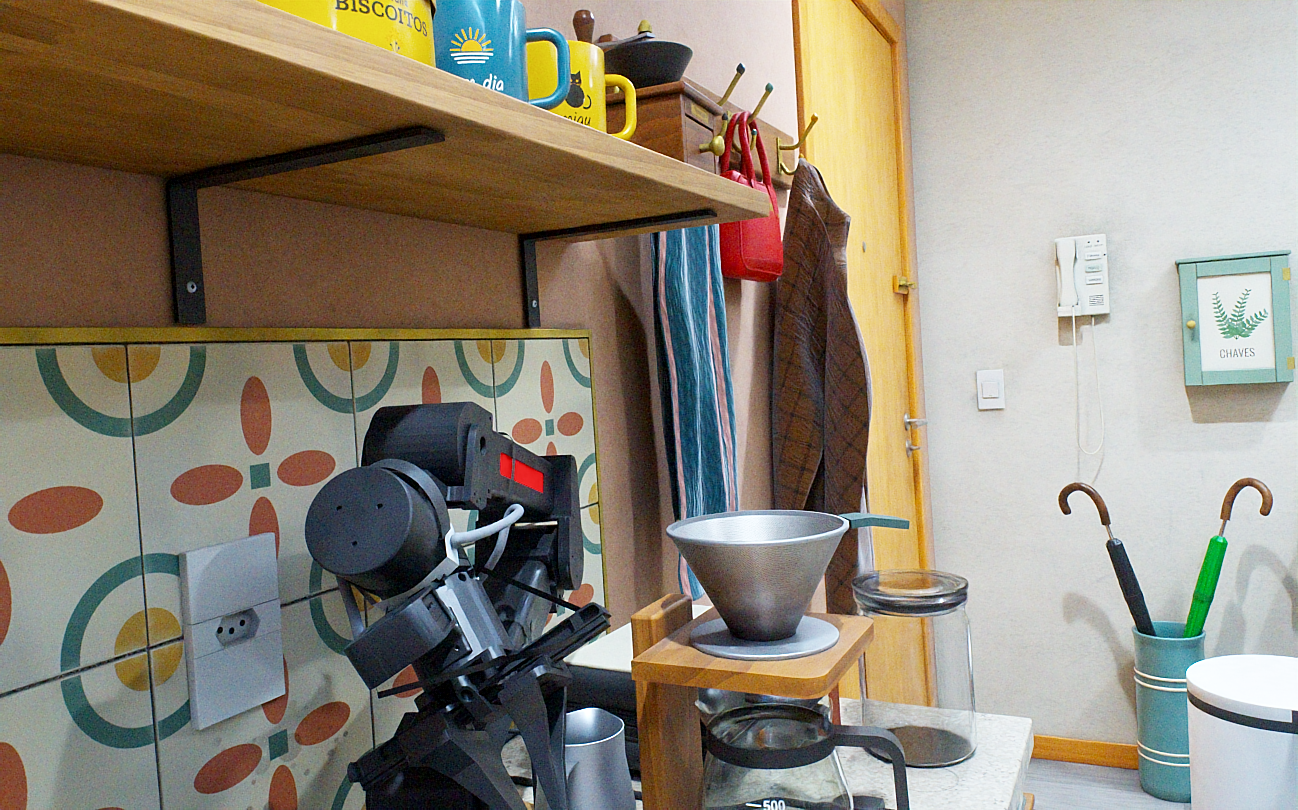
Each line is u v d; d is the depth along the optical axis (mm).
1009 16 2849
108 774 604
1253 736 1686
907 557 2687
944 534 3000
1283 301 2515
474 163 681
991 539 2939
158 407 649
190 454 669
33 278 588
